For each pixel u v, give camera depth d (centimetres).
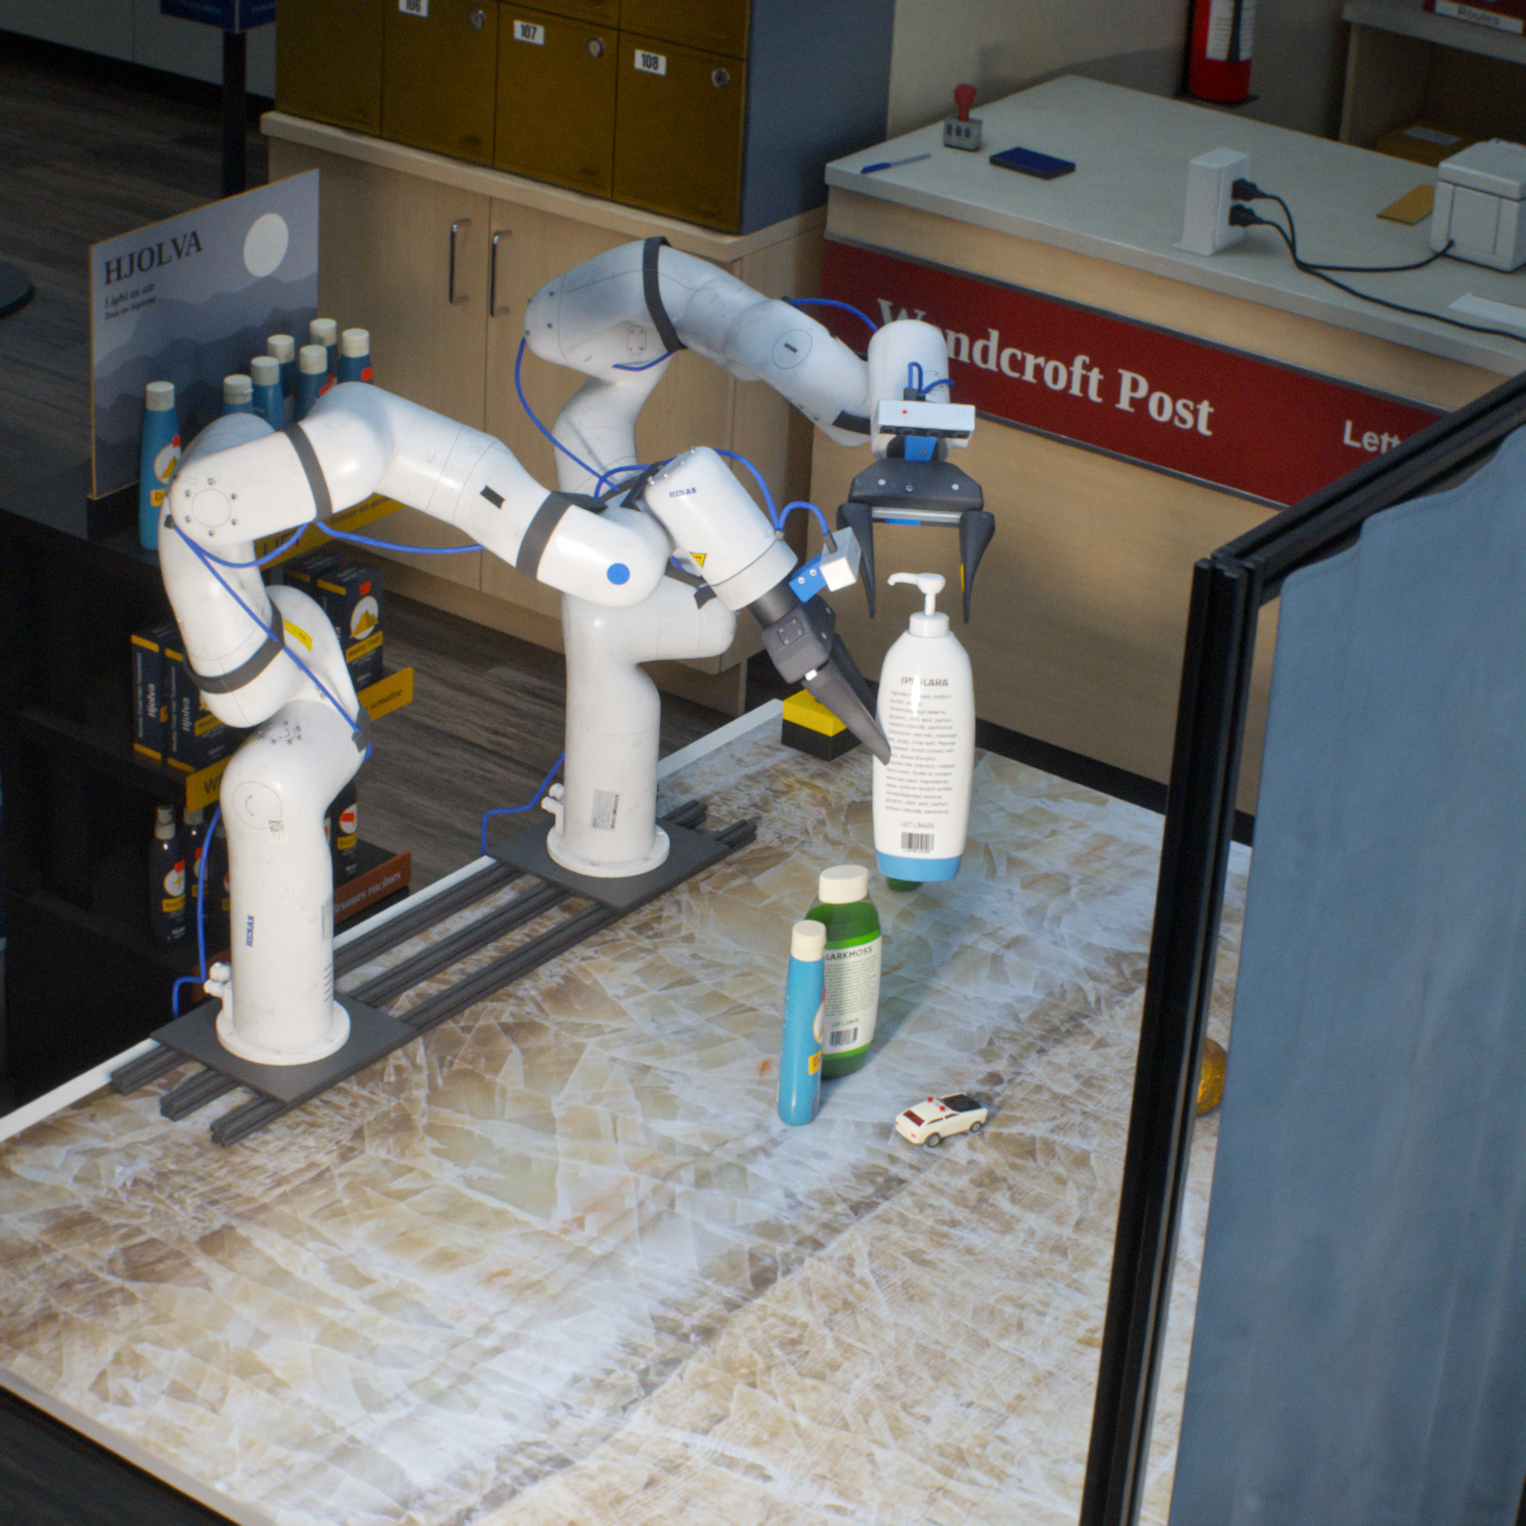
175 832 477.3
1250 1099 220.7
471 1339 310.7
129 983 452.8
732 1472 296.3
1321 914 223.5
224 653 327.6
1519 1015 258.5
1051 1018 363.4
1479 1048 251.1
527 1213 328.2
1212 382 524.7
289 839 333.6
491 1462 295.7
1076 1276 323.7
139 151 835.7
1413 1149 250.1
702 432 563.8
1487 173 519.9
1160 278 524.3
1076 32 610.0
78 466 448.7
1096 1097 350.6
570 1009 360.2
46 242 777.1
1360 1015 230.6
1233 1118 220.1
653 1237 325.9
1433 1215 256.6
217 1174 330.8
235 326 437.8
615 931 374.3
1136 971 372.4
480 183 570.1
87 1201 325.5
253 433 322.9
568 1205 329.7
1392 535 213.3
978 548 339.3
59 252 771.7
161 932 450.3
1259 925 214.0
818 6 545.6
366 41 577.3
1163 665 547.5
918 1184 335.8
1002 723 569.0
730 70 537.5
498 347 582.3
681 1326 314.1
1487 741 236.8
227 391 423.0
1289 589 203.0
